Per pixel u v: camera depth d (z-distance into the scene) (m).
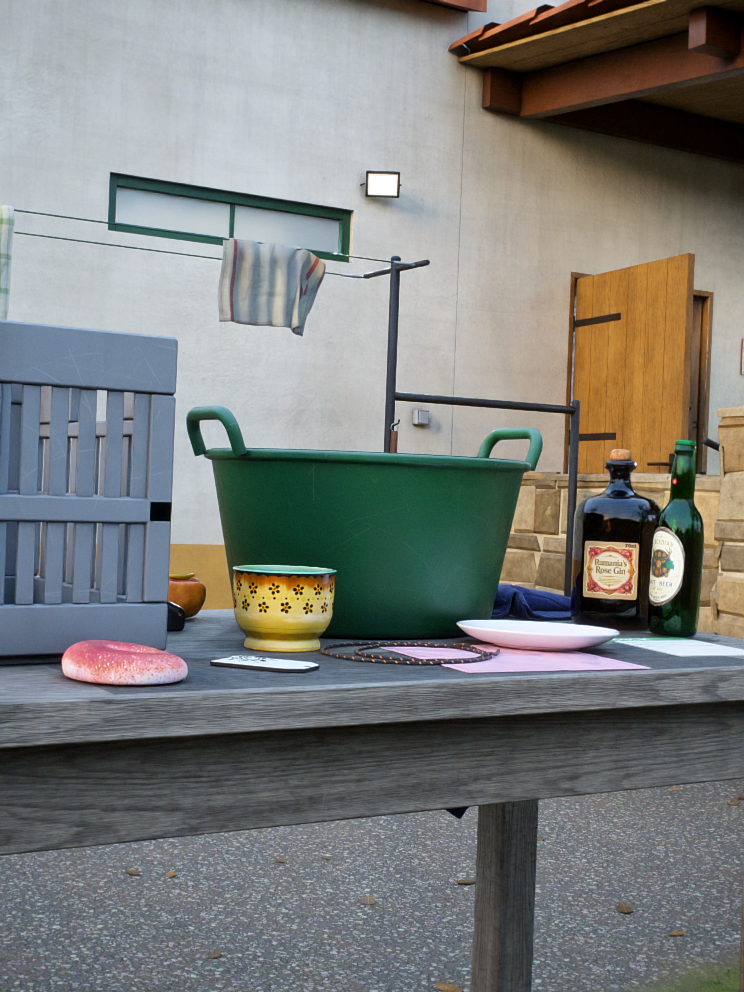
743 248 7.747
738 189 7.717
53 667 1.123
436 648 1.352
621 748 1.301
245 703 1.033
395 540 1.399
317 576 1.282
